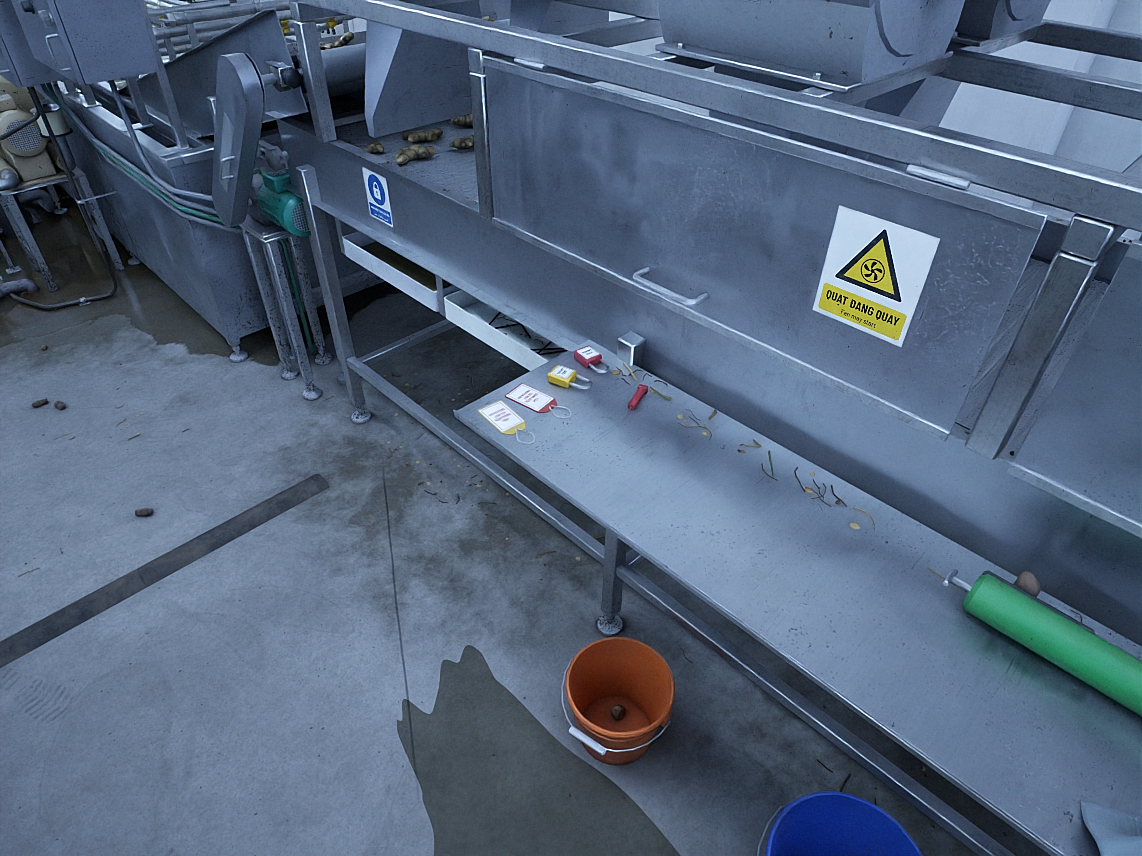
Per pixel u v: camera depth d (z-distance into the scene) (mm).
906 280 860
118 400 2628
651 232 1124
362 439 2477
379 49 1628
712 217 1027
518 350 1600
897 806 1548
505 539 2134
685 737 1667
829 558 975
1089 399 770
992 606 864
